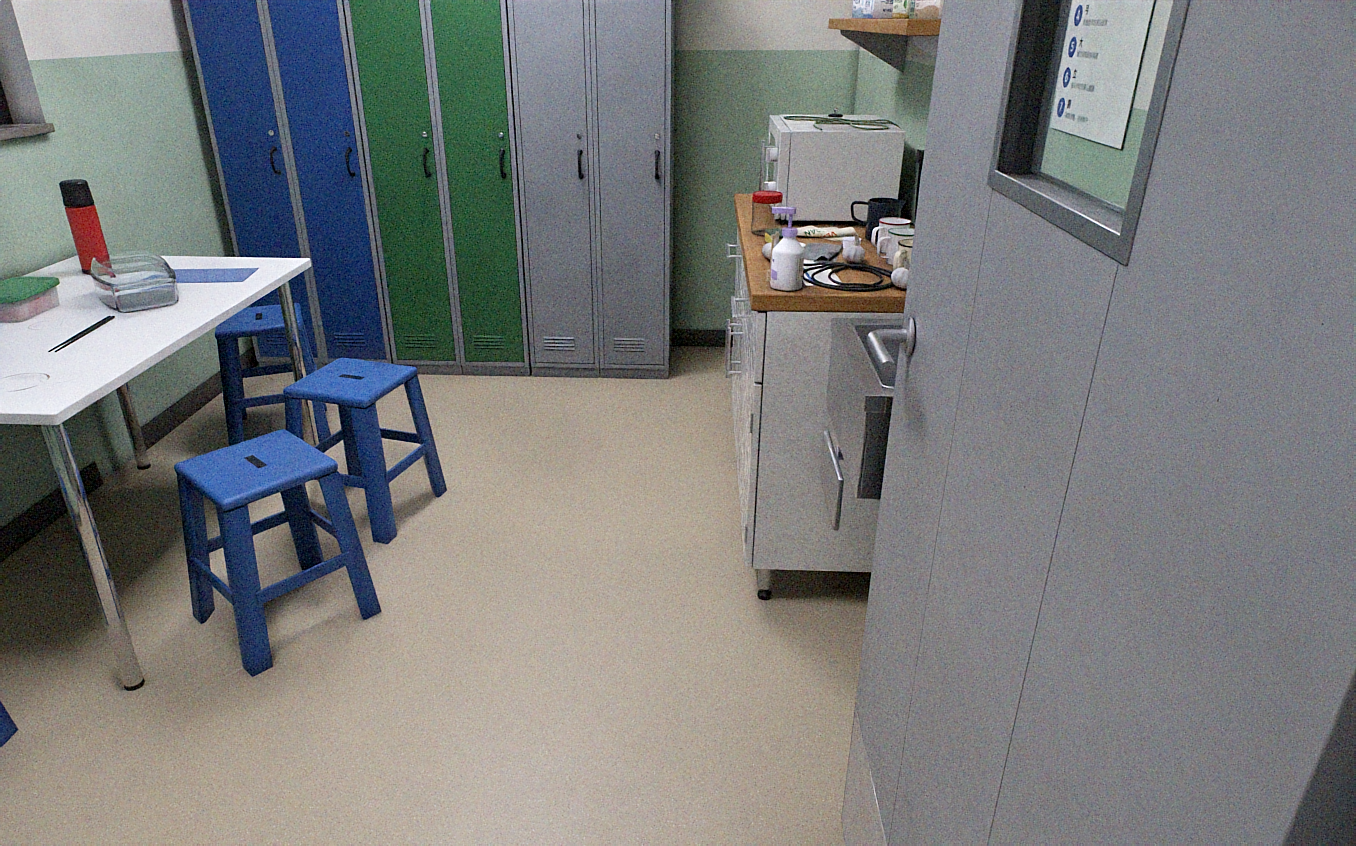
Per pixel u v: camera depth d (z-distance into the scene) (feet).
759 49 11.906
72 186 8.158
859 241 7.179
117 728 6.336
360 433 8.198
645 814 5.638
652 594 7.783
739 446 8.728
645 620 7.448
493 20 10.569
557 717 6.417
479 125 11.083
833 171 8.369
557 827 5.549
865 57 11.369
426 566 8.186
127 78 9.998
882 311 6.453
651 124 10.966
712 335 13.607
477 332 12.245
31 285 7.358
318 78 10.954
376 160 11.334
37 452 8.742
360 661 6.981
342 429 9.326
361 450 8.259
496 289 11.969
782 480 7.087
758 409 6.845
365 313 12.216
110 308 7.522
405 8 10.567
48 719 6.420
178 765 6.021
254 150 11.366
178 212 11.003
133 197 10.133
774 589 7.851
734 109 12.241
